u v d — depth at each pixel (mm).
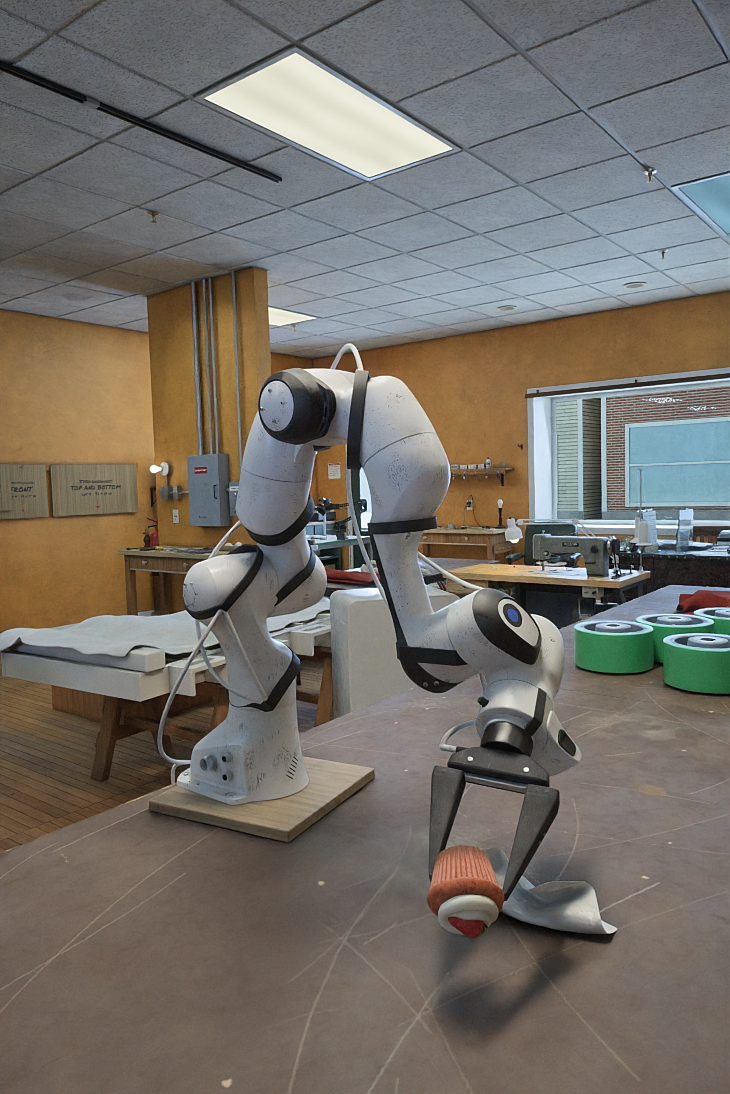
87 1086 670
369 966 825
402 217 4805
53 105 3266
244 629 1198
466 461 8755
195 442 6292
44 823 3245
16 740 4345
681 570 5980
